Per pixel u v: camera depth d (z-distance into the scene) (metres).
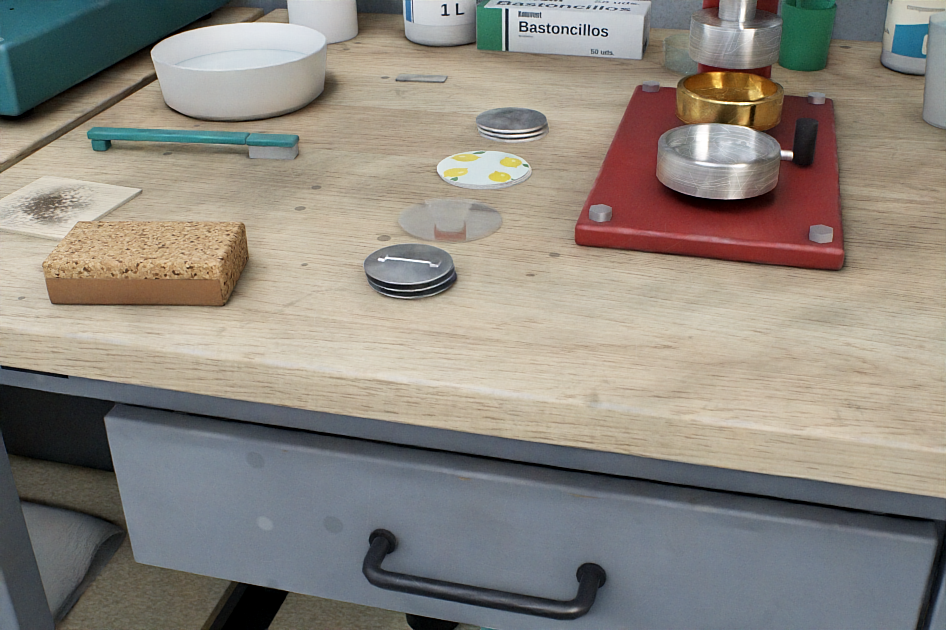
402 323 0.639
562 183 0.820
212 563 0.725
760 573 0.615
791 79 1.039
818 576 0.606
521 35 1.118
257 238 0.743
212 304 0.657
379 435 0.654
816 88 1.014
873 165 0.845
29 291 0.680
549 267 0.699
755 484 0.603
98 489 1.670
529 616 0.675
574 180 0.825
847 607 0.611
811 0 1.071
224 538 0.711
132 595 1.468
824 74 1.052
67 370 0.646
